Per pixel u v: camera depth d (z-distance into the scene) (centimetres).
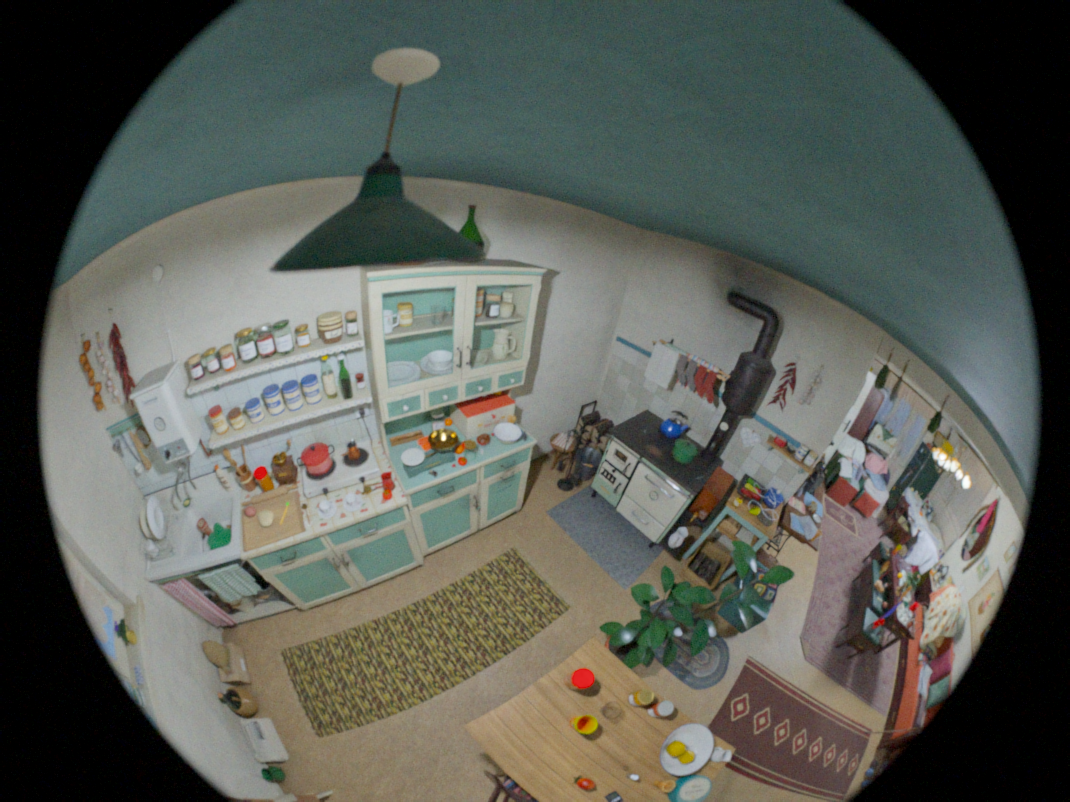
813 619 144.9
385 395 130.2
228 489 100.4
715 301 200.0
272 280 89.1
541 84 25.8
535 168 83.8
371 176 25.0
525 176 100.0
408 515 147.4
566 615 172.1
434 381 145.7
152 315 43.1
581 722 67.7
